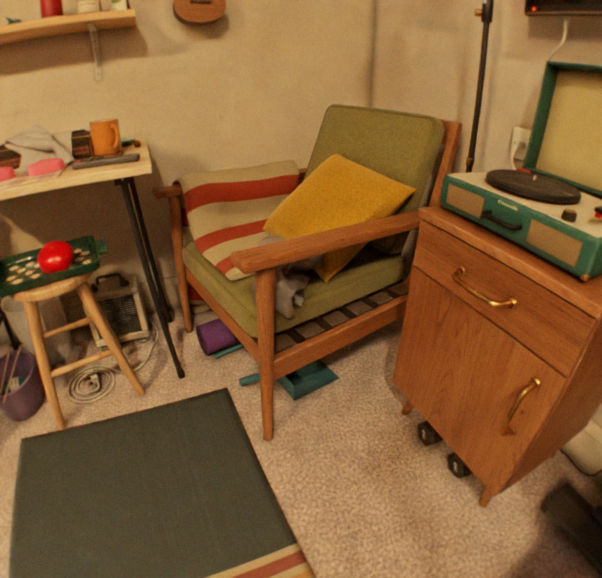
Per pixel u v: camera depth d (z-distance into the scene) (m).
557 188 0.616
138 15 1.030
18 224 1.160
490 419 0.678
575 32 0.675
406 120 1.039
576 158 0.727
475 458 0.731
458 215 0.742
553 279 0.506
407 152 1.024
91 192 1.233
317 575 0.666
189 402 1.101
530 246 0.567
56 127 1.083
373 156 1.132
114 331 1.295
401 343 0.942
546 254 0.539
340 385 1.184
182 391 1.145
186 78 1.195
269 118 1.385
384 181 1.000
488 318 0.659
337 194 1.032
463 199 0.694
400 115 1.064
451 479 0.864
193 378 1.200
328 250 0.795
